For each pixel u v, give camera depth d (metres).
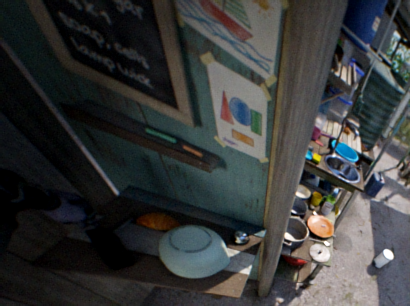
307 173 2.107
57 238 0.638
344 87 1.088
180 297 1.292
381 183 3.290
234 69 0.459
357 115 2.762
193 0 0.372
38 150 0.534
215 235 0.709
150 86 0.469
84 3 0.366
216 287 0.727
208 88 0.492
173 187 0.774
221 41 0.419
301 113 0.432
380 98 2.604
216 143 0.613
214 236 0.700
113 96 0.510
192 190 0.780
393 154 5.705
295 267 1.666
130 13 0.376
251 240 0.906
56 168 0.587
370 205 3.323
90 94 0.507
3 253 0.352
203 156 0.610
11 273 0.551
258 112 0.534
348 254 2.373
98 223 0.607
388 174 4.590
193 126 0.542
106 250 0.583
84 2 0.364
